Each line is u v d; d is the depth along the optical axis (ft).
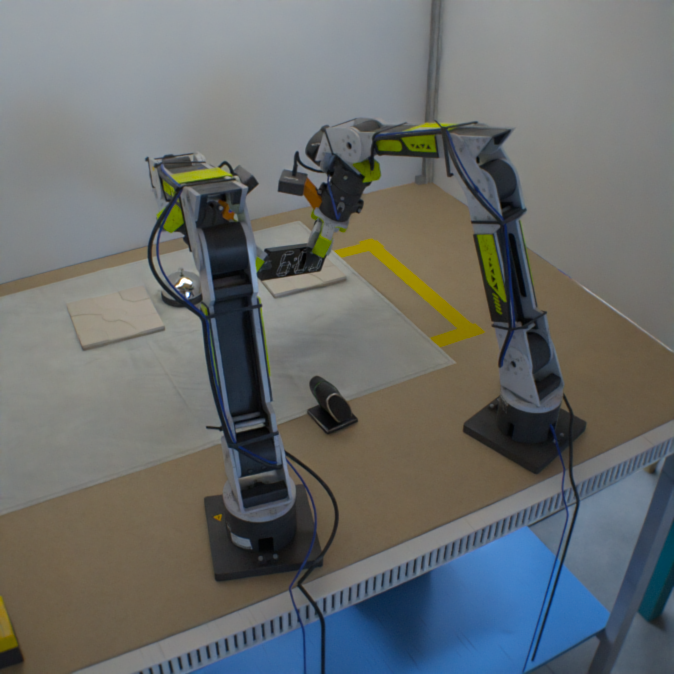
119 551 3.712
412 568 3.762
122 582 3.570
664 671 6.490
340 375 4.756
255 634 3.476
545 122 5.413
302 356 4.898
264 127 5.905
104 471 4.120
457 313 5.269
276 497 3.574
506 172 3.845
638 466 4.346
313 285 5.462
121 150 5.481
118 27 5.038
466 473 4.135
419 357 4.896
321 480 3.713
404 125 4.275
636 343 5.025
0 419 4.420
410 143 4.027
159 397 4.589
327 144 4.471
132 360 4.856
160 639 3.346
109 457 4.202
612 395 4.622
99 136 5.355
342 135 4.356
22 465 4.139
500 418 4.285
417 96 6.382
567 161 5.337
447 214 6.351
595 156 5.097
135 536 3.787
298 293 5.437
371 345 4.989
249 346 3.558
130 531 3.811
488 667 5.756
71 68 5.030
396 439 4.336
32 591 3.509
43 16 4.775
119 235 5.796
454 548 3.851
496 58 5.653
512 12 5.362
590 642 6.770
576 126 5.167
